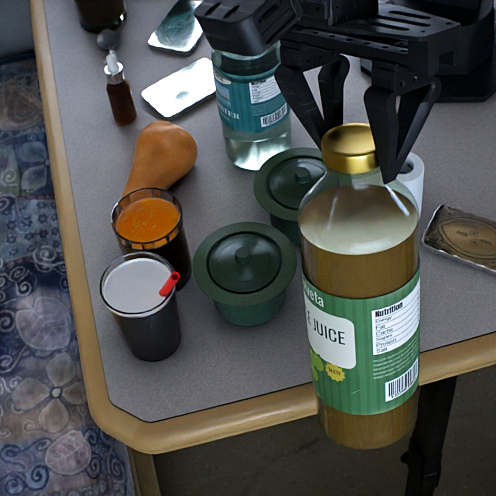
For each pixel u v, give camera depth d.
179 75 1.172
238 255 0.904
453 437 1.604
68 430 1.198
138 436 0.888
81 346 0.958
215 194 1.059
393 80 0.573
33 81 1.621
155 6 1.277
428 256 0.982
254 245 0.924
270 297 0.892
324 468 1.593
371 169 0.629
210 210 1.046
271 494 1.572
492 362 0.923
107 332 0.960
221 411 0.896
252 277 0.902
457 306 0.941
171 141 1.030
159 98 1.150
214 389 0.909
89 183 1.087
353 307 0.671
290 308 0.959
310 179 0.966
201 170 1.083
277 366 0.919
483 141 1.074
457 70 1.125
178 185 1.073
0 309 1.321
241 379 0.914
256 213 1.038
